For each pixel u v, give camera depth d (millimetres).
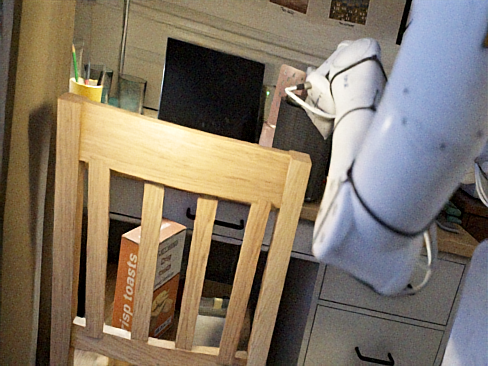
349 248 434
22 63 735
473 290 504
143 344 803
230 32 1532
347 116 584
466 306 511
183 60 1339
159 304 984
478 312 498
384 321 1212
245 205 1073
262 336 801
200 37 1540
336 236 429
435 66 347
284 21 1549
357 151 497
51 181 896
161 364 813
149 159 680
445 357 533
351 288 1178
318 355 1223
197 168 683
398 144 373
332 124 877
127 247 911
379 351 1236
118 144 679
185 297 774
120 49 1521
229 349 813
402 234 407
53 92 802
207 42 1546
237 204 1091
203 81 1351
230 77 1368
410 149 367
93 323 792
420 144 362
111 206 1065
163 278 970
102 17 1499
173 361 813
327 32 1571
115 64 1540
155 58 1536
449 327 1234
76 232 738
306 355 1220
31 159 785
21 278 831
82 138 681
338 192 446
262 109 1493
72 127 669
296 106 1057
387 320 1212
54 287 764
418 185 376
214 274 1769
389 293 453
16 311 842
